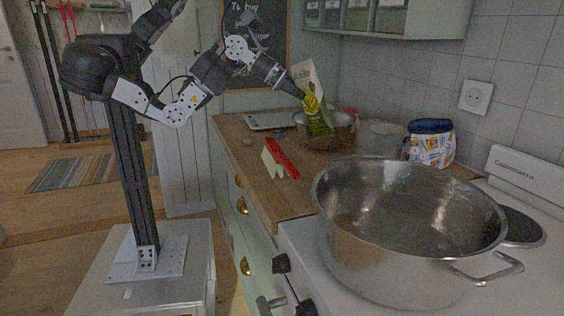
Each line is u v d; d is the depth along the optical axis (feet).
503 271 1.150
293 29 4.257
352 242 1.348
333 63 4.677
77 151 10.290
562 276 1.652
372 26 2.919
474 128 2.742
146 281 3.334
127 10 9.782
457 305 1.474
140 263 3.482
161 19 3.143
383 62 3.762
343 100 4.739
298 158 3.008
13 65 9.393
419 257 1.215
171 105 2.322
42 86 10.358
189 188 6.894
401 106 3.574
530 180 2.243
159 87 5.849
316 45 4.467
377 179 2.075
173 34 5.582
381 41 3.743
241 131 3.694
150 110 2.336
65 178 8.532
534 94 2.258
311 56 4.507
